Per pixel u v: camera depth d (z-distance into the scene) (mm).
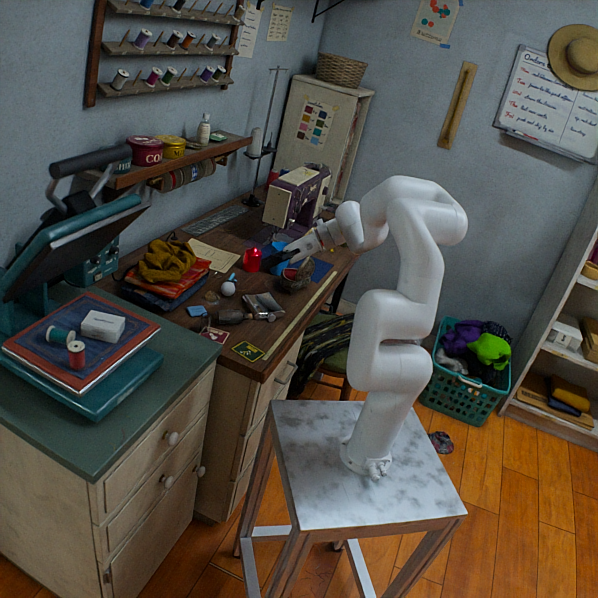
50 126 1063
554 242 2424
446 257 2677
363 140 2579
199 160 1514
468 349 2451
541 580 1664
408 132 2477
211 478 1492
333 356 1808
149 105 1388
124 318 990
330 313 2548
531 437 2411
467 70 2218
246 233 1886
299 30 2149
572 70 2026
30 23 869
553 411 2411
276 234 1941
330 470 1067
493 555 1744
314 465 1070
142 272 1325
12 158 993
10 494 1015
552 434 2462
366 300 923
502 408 2478
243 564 1394
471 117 2331
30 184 1077
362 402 1289
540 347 2272
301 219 2059
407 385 956
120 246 1535
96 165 777
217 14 1459
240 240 1821
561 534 1881
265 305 1435
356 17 2320
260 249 1794
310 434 1149
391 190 1030
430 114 2399
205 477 1501
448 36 2205
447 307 2793
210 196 1999
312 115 2294
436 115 2390
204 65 1567
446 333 2642
